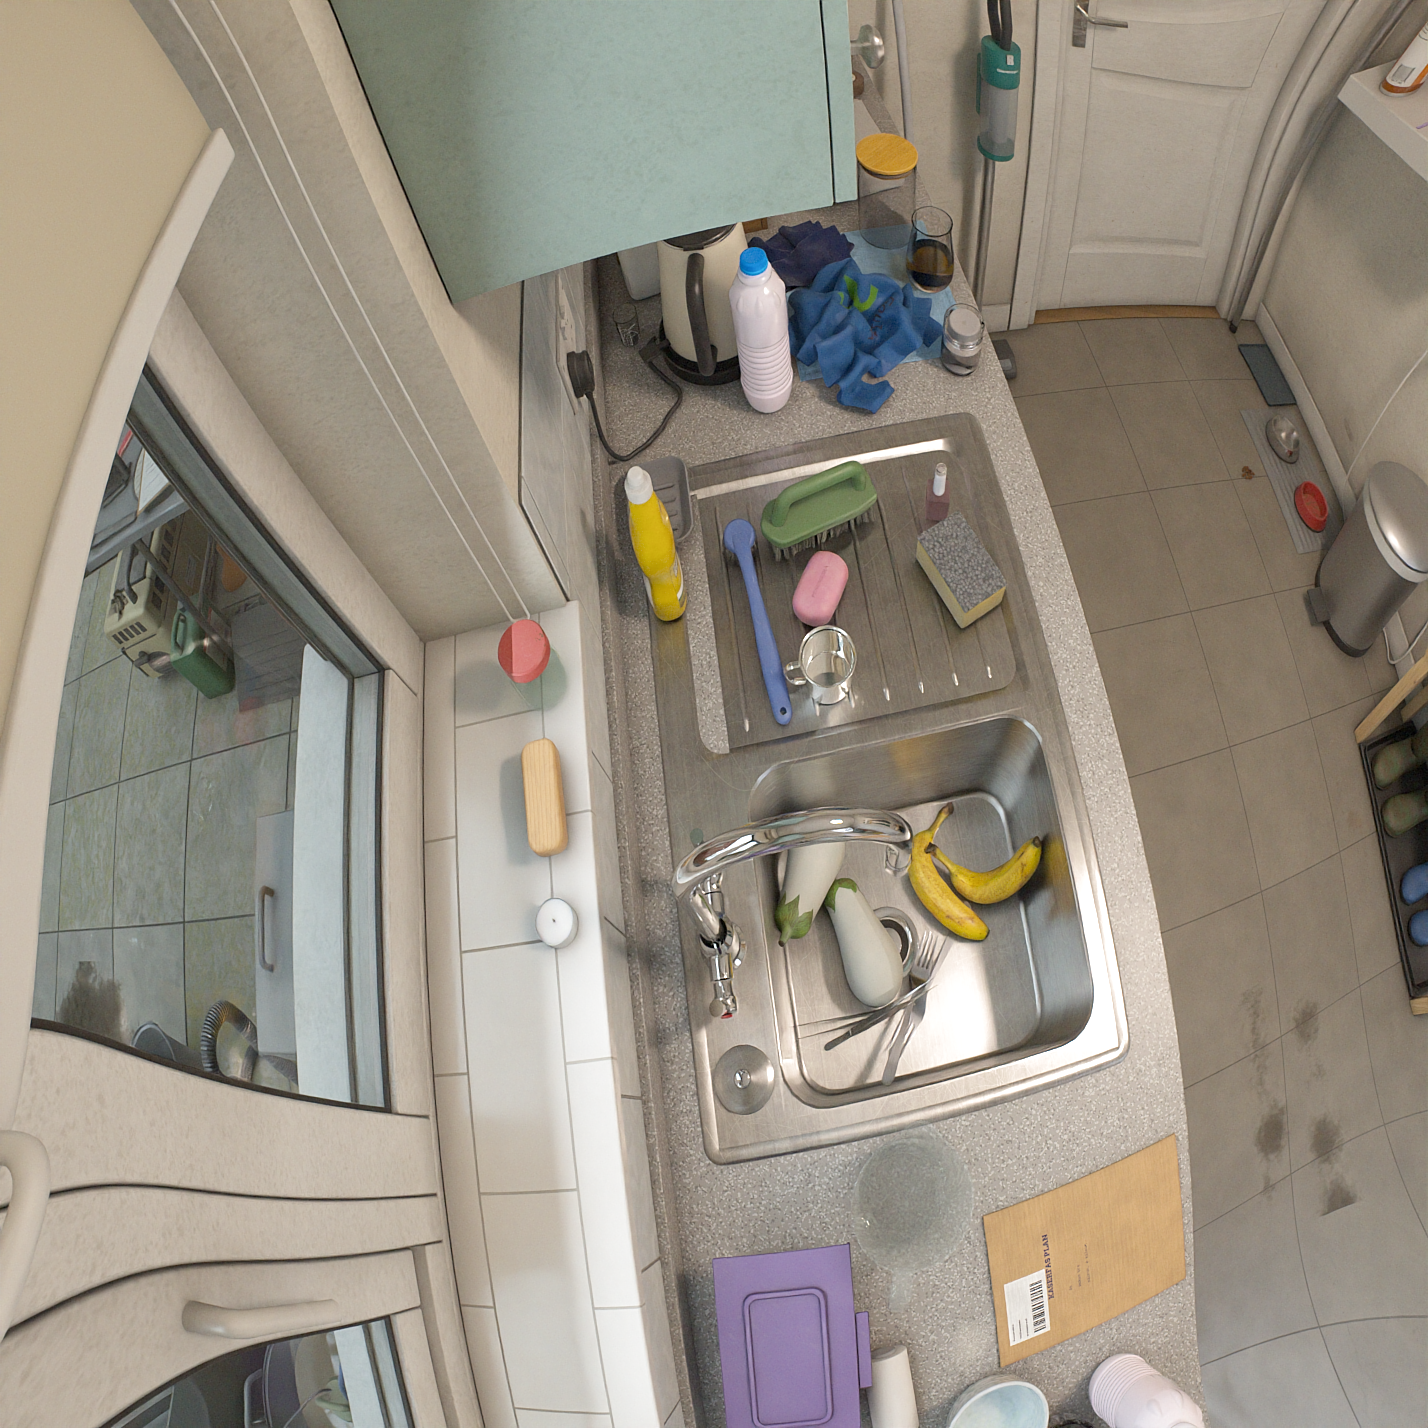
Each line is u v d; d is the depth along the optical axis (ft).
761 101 1.641
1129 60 4.978
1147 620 6.455
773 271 3.365
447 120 1.528
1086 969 2.902
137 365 0.915
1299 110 4.985
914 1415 2.283
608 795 3.075
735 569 3.670
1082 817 3.067
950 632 3.432
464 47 1.373
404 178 1.627
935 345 3.941
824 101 1.652
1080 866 3.010
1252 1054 5.113
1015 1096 2.762
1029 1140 2.707
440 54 1.369
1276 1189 4.642
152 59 0.919
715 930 2.713
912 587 3.525
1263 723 5.984
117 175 0.844
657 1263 2.518
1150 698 6.230
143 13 0.958
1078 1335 2.378
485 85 1.477
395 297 1.709
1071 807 3.092
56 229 0.743
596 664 3.208
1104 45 4.896
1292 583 6.345
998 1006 3.501
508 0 1.298
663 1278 2.548
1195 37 4.675
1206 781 5.924
